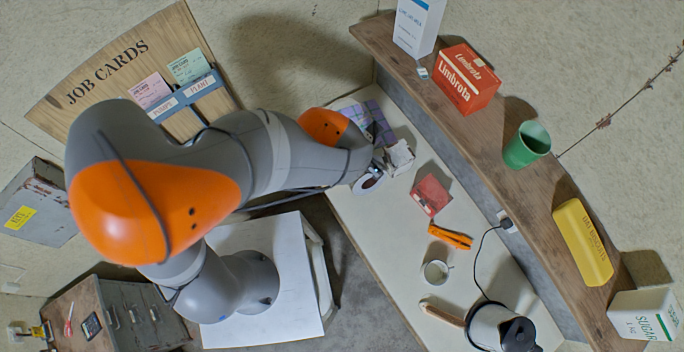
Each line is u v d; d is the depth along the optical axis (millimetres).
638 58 264
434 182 893
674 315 233
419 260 869
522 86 532
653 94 264
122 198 177
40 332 673
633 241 393
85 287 874
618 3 248
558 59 412
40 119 410
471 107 530
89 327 784
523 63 495
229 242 933
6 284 574
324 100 1162
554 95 464
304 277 889
